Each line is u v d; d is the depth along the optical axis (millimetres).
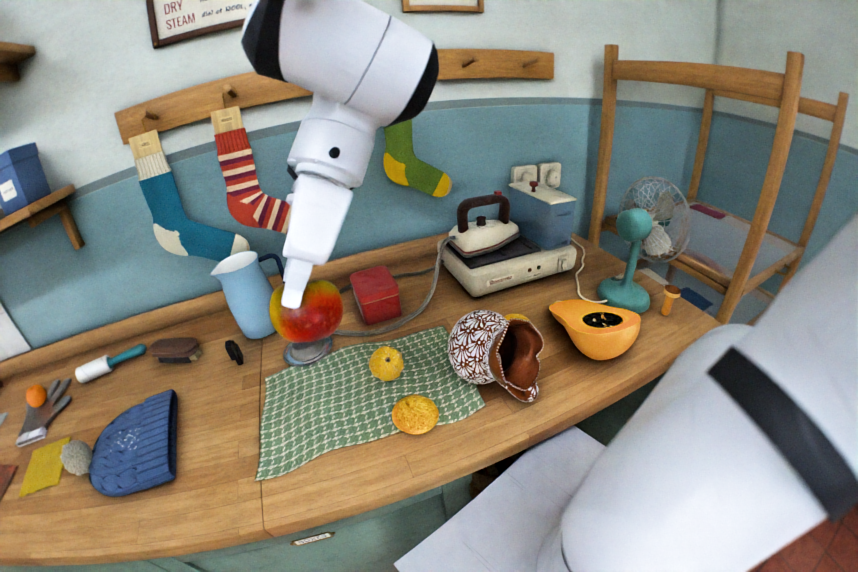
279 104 687
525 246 856
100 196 602
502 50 783
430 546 421
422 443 502
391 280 767
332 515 416
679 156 1257
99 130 533
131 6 431
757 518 92
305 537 452
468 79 815
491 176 992
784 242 908
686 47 979
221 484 437
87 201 590
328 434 522
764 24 780
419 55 253
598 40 866
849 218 746
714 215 1109
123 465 419
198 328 796
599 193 1071
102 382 623
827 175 707
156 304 790
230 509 403
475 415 540
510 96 879
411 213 961
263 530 384
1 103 367
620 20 848
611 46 801
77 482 395
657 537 112
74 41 404
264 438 513
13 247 525
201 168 686
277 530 394
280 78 250
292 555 491
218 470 458
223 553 408
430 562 400
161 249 732
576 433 560
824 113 645
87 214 603
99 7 395
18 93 383
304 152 313
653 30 901
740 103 1039
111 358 654
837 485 69
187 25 508
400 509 515
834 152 657
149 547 332
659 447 140
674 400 167
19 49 312
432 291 816
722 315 739
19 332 608
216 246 728
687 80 640
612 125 943
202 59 566
